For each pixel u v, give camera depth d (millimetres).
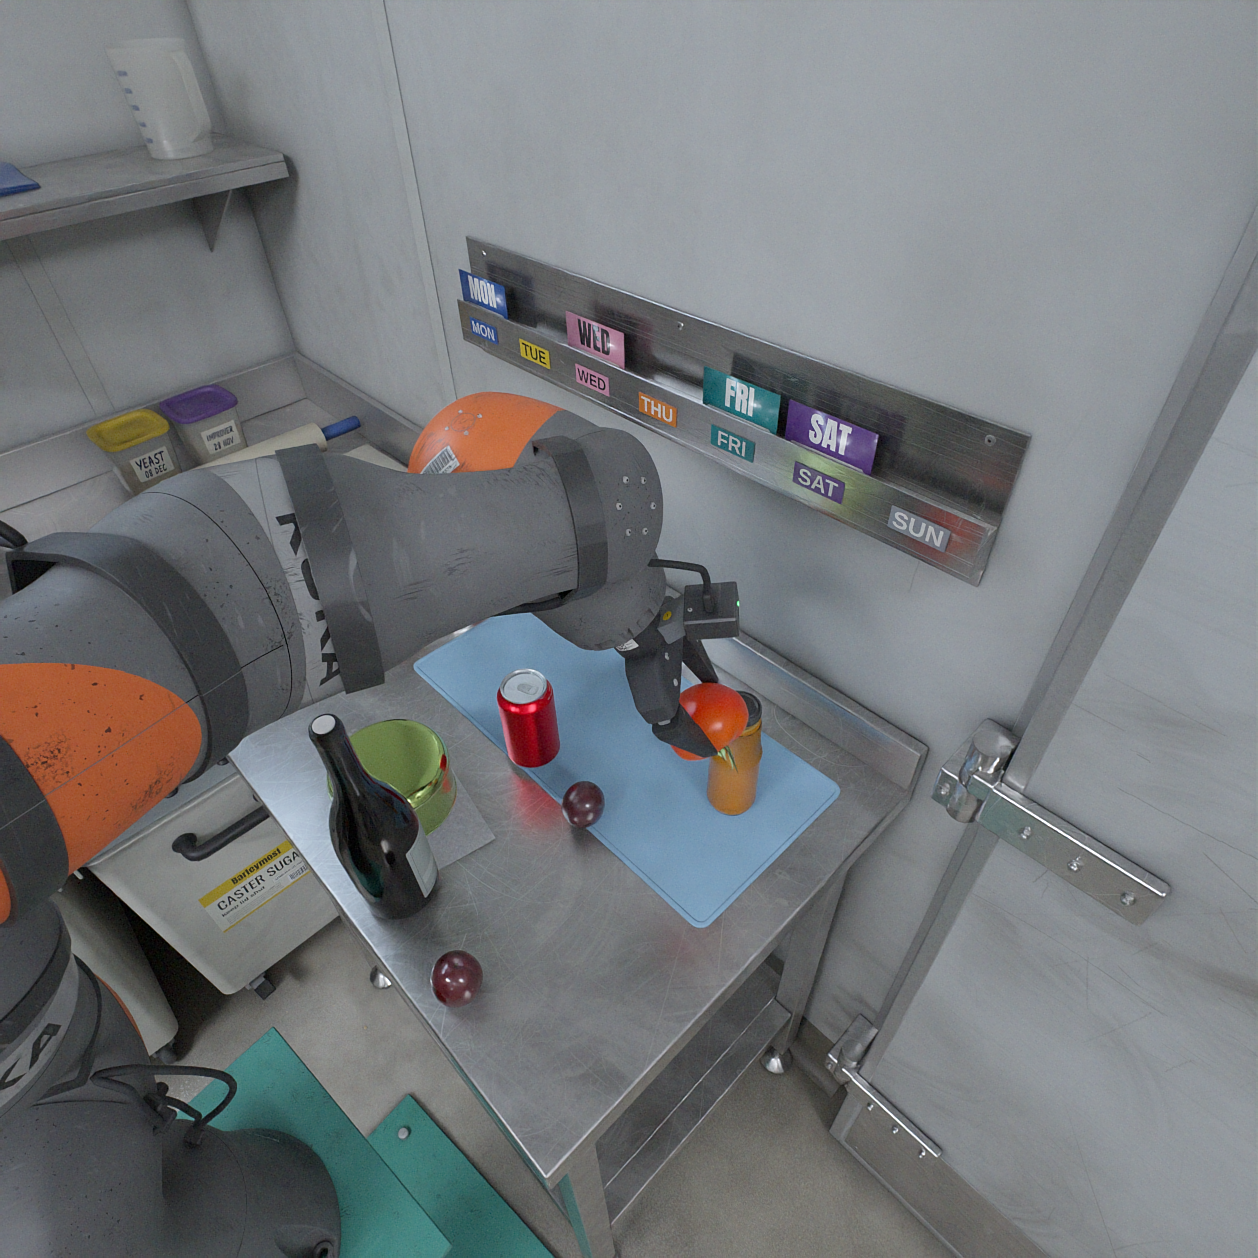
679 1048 765
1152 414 573
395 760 900
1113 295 554
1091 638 592
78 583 319
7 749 270
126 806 320
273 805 953
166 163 1265
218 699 346
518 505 445
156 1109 558
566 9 772
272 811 947
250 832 1393
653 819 922
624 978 789
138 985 1404
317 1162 837
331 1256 779
